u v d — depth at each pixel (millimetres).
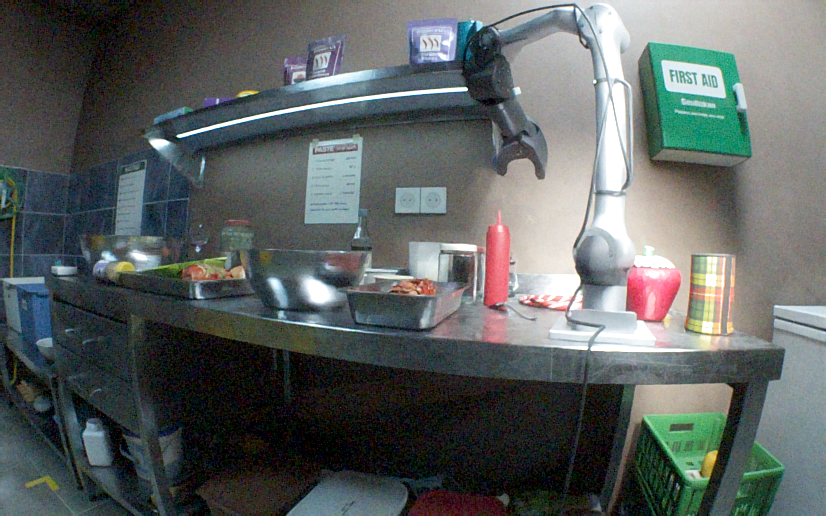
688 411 947
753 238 881
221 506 695
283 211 1373
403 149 1230
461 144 1172
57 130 1860
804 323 644
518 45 582
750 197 881
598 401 1045
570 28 506
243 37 1464
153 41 1716
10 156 1513
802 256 812
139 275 688
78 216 1937
